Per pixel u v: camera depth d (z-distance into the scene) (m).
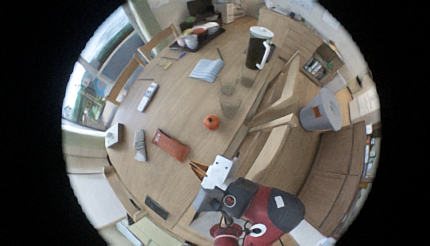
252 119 0.686
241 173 1.063
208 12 1.209
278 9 0.463
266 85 0.744
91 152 0.649
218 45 0.500
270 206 0.123
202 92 0.434
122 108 0.460
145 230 0.858
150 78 0.481
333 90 1.018
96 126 0.936
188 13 0.980
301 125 1.120
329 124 0.594
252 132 0.624
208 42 0.507
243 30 1.576
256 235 0.111
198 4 0.764
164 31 0.494
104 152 1.032
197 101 0.427
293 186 0.979
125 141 0.415
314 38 0.505
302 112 1.057
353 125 0.397
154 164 0.385
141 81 0.485
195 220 0.428
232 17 1.539
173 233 0.890
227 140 0.391
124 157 0.398
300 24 0.464
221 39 0.515
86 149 0.507
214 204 0.104
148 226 0.894
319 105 0.665
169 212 0.338
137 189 0.362
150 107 0.439
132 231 0.789
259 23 0.876
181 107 0.426
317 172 0.801
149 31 0.726
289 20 0.523
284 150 1.079
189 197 0.354
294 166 1.031
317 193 0.610
